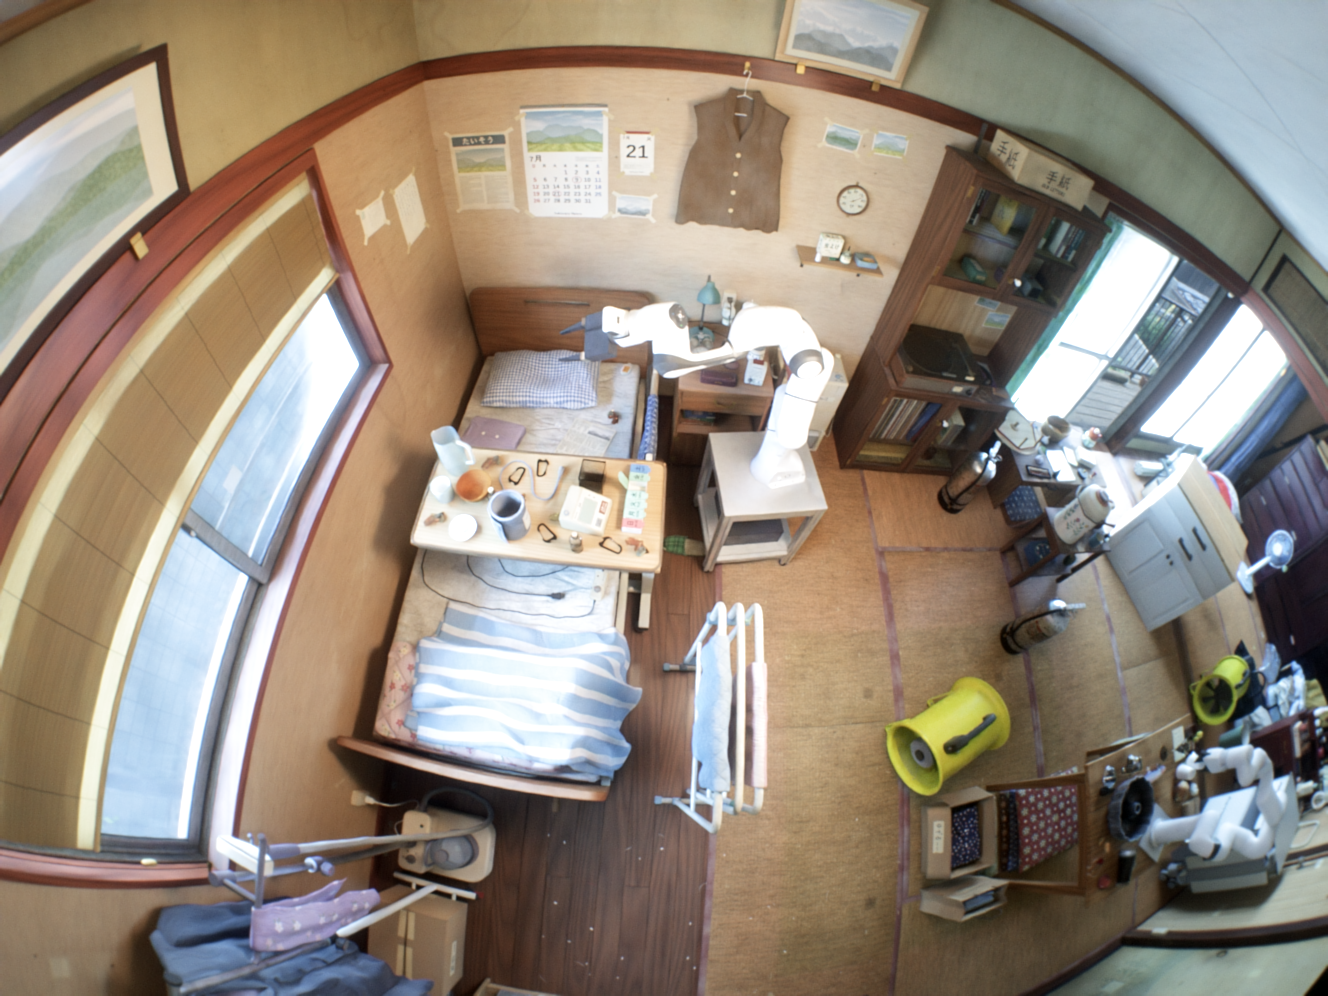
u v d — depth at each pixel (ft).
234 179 2.258
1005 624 6.541
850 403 8.172
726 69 4.365
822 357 4.176
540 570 5.793
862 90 4.310
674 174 5.621
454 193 5.881
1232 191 3.130
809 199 5.704
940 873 3.850
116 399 1.715
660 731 5.779
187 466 2.429
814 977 3.466
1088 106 3.500
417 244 5.474
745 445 6.387
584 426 7.127
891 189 5.371
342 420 4.630
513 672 4.582
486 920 3.957
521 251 6.693
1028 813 4.194
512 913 4.070
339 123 3.235
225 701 2.733
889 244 6.062
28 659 0.874
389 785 4.916
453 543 4.649
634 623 6.697
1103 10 1.442
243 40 1.788
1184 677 5.347
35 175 0.658
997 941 3.256
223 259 2.471
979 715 4.644
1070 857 3.851
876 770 5.354
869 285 6.687
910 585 7.114
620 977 3.578
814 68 4.204
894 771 5.319
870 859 4.543
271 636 3.177
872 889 4.251
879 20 3.430
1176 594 5.496
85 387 1.407
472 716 4.265
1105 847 2.470
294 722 3.345
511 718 4.212
